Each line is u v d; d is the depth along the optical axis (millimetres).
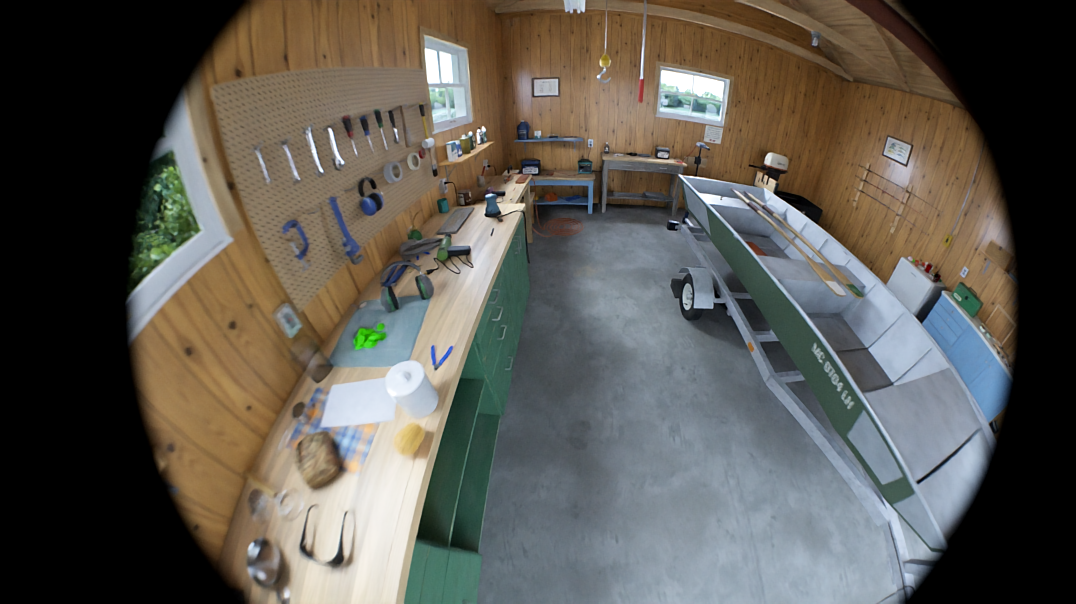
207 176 344
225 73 269
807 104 3058
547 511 1267
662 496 1315
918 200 1852
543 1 2351
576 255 3224
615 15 2649
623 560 1059
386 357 920
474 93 2402
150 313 208
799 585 765
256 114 448
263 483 445
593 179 3823
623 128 3749
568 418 1713
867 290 1479
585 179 3826
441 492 920
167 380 247
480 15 2056
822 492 1151
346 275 1108
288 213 707
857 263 1603
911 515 387
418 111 1481
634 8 2379
